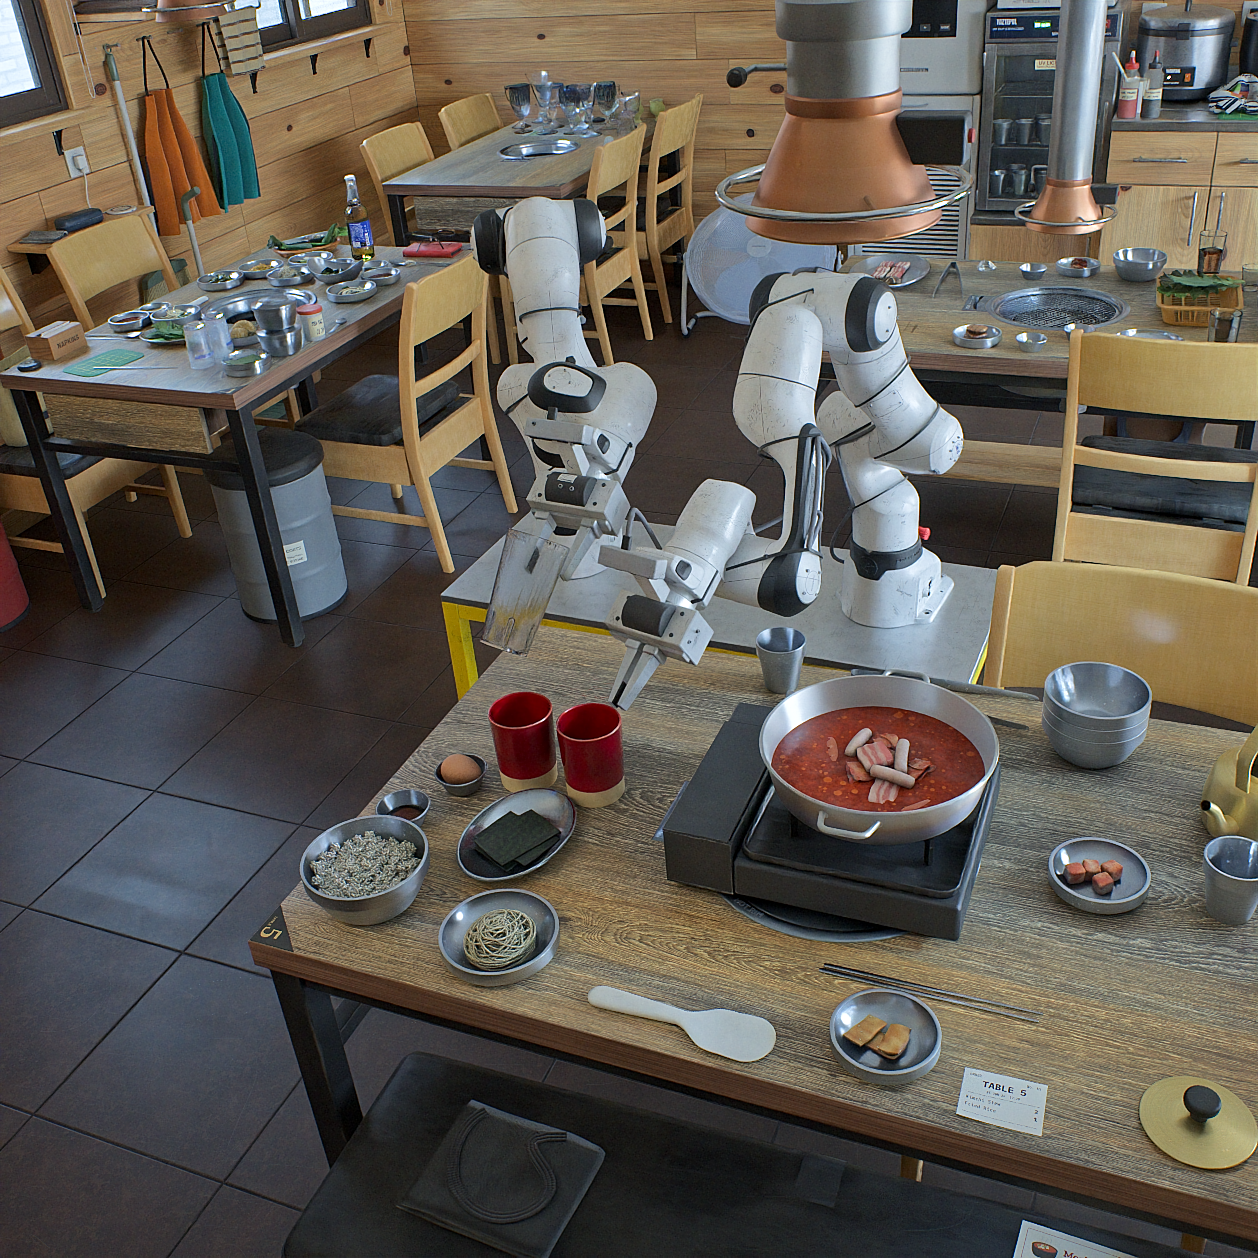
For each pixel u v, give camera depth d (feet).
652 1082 4.609
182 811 9.652
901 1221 4.867
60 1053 7.748
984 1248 4.750
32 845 9.437
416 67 19.670
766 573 5.806
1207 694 6.107
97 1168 7.039
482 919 4.895
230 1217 6.727
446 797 5.730
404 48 19.460
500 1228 4.897
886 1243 4.798
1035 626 6.330
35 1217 6.805
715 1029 4.509
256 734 10.432
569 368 6.189
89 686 11.228
